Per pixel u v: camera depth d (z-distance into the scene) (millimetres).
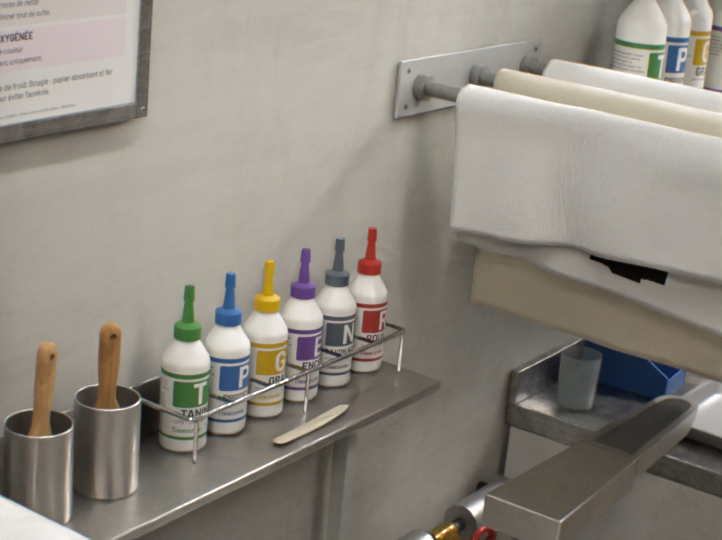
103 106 1587
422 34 2096
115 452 1587
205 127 1759
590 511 1916
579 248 2009
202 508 1942
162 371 1715
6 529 591
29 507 1513
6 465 1515
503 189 2031
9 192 1526
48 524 599
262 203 1888
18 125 1488
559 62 2302
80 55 1540
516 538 1905
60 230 1602
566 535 1862
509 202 2029
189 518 1924
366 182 2072
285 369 1891
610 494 1968
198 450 1744
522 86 2157
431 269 2278
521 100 1997
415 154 2159
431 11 2100
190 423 1720
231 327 1762
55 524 601
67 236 1613
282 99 1868
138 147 1672
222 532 1993
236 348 1758
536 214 2019
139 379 1774
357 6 1950
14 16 1451
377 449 2278
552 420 2558
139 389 1737
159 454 1725
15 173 1527
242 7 1760
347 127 2001
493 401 2564
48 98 1518
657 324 2112
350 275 2097
